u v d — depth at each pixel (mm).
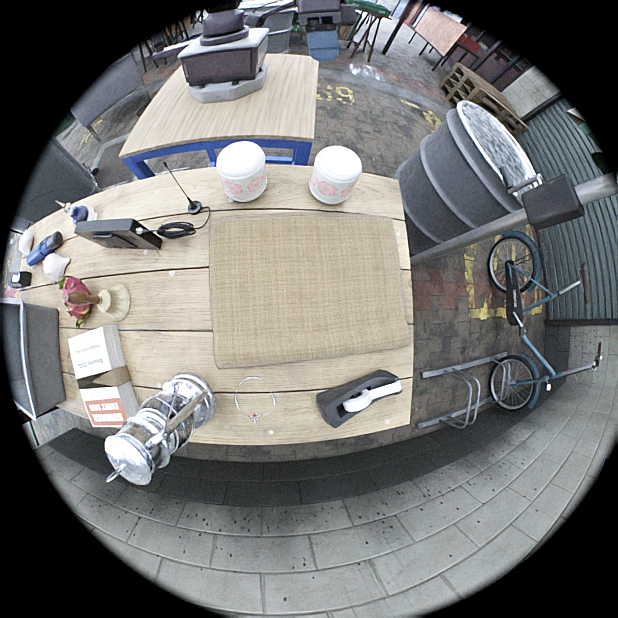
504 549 230
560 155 1067
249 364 379
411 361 460
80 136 760
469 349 1465
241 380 388
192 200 378
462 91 1470
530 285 1148
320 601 228
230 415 379
